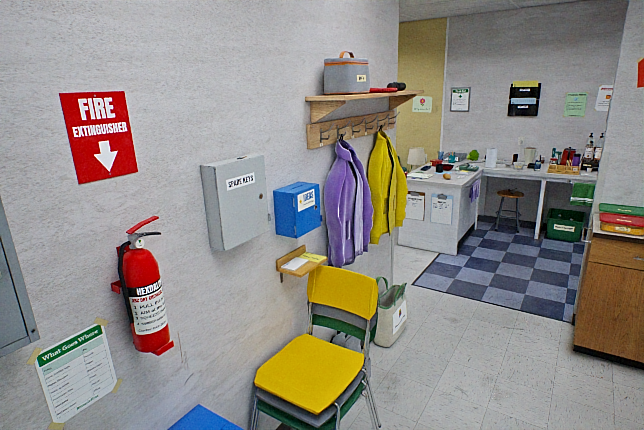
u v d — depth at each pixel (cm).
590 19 445.8
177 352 148.4
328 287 203.8
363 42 231.9
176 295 144.4
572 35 458.2
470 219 486.2
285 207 180.1
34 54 98.1
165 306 128.8
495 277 386.3
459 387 249.1
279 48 172.3
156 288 122.7
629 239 235.9
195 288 151.4
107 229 119.6
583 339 266.7
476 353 279.6
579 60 460.8
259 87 165.3
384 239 298.3
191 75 136.8
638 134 255.8
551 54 473.6
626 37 246.4
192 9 133.6
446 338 297.0
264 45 164.4
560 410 229.4
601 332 259.7
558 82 477.3
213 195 145.3
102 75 112.3
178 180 138.3
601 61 450.4
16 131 97.2
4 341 93.8
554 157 487.0
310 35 189.2
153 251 133.9
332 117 215.2
